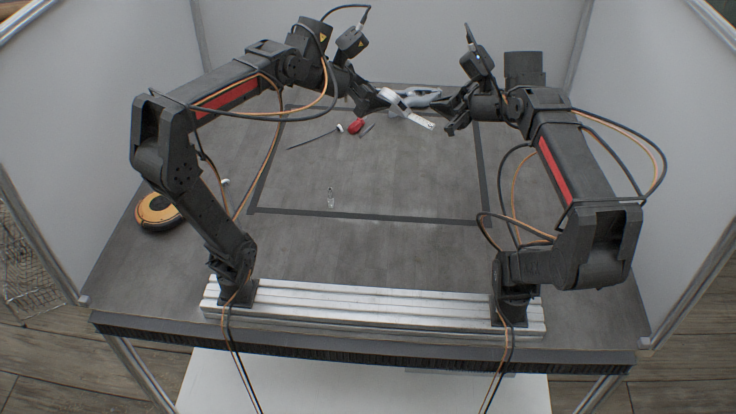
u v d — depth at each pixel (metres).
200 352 1.613
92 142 1.014
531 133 0.699
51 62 0.848
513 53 0.750
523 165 1.304
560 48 1.462
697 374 1.764
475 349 0.917
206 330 0.941
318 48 0.825
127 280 1.020
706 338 1.881
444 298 0.951
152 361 1.825
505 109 0.787
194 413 1.456
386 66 1.564
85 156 0.992
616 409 1.684
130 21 1.116
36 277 2.099
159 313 0.963
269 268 1.051
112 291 0.998
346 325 0.933
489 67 0.791
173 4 1.329
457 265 1.060
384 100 0.920
